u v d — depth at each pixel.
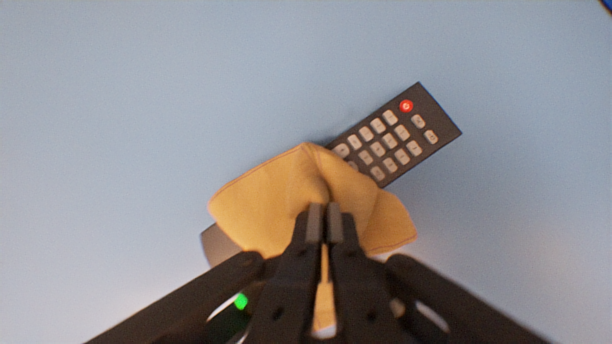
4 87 0.239
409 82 0.194
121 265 0.203
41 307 0.206
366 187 0.149
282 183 0.166
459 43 0.193
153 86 0.220
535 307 0.166
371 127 0.169
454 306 0.063
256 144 0.202
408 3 0.202
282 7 0.215
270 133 0.202
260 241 0.158
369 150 0.167
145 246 0.202
